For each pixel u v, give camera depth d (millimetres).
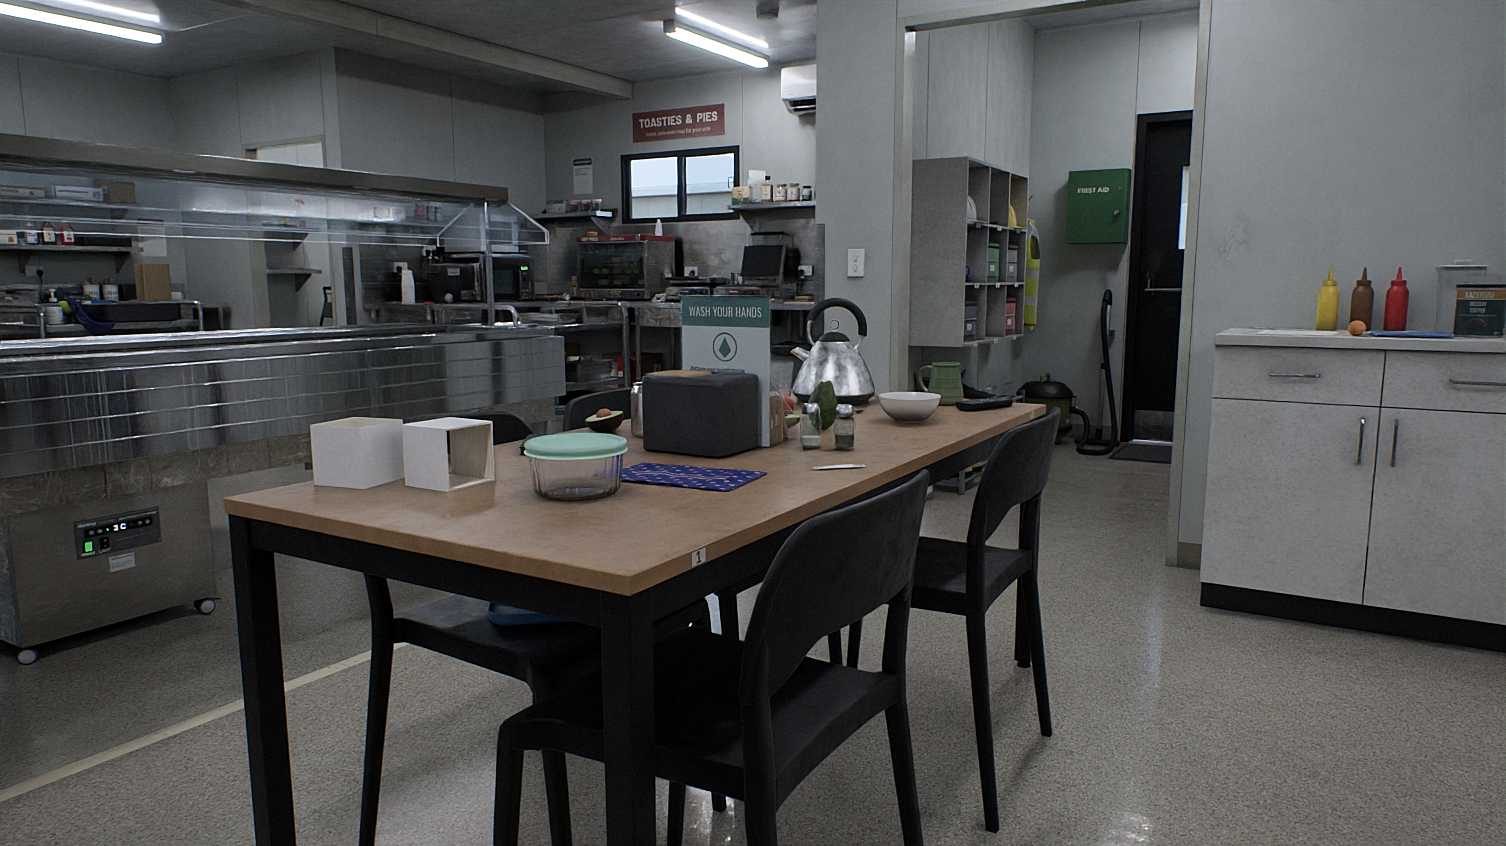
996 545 3984
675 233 8142
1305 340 2912
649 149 8171
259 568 1537
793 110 7303
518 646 1664
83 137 7475
